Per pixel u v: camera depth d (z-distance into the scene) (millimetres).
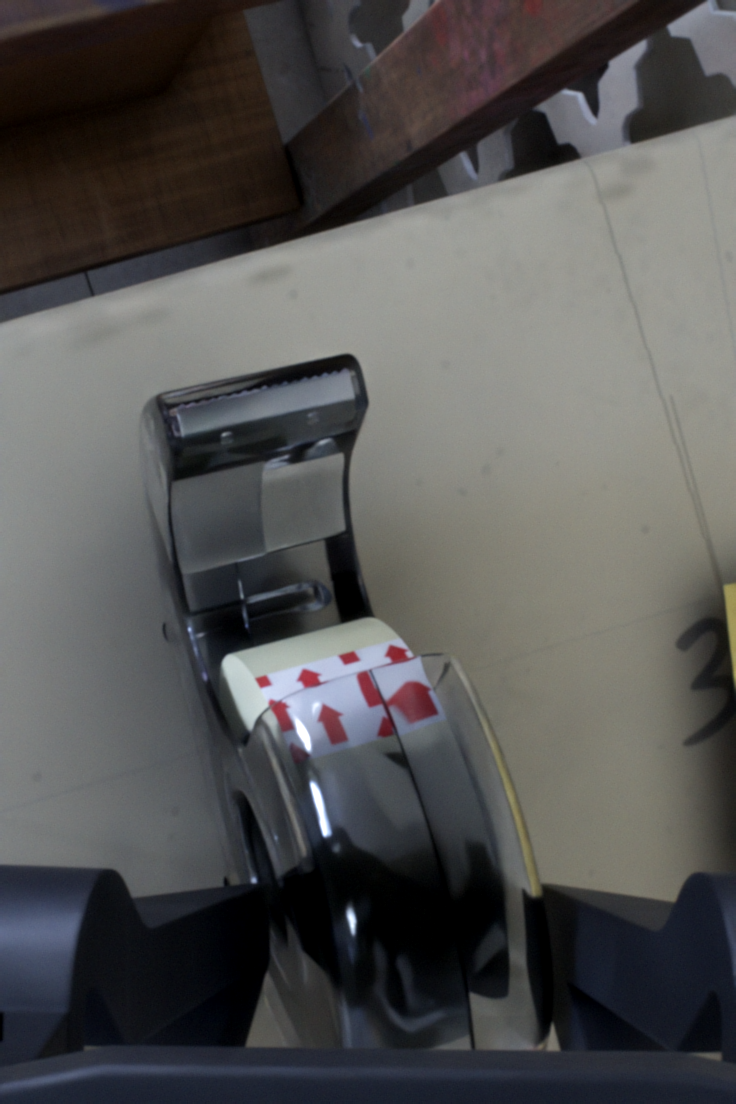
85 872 115
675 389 242
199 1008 162
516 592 236
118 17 236
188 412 172
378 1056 70
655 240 240
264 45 1025
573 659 239
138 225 852
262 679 174
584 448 238
